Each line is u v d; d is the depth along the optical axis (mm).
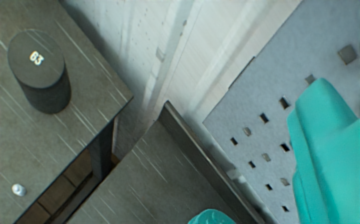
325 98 54
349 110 58
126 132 873
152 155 485
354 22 181
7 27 450
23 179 441
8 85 444
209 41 370
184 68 447
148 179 478
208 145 552
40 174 450
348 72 205
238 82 291
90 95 491
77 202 1072
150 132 487
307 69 226
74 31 490
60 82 404
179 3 336
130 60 552
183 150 503
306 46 214
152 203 477
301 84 240
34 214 996
